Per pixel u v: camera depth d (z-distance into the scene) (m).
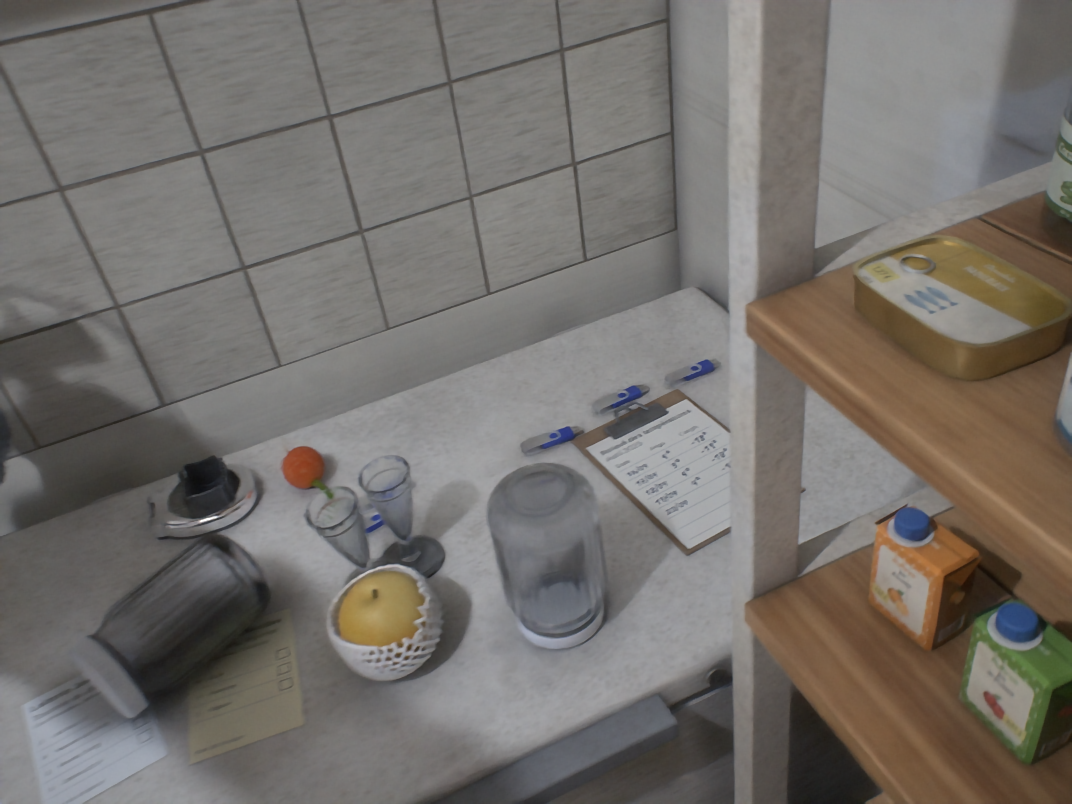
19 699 0.976
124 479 1.286
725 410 1.180
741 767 0.937
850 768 1.159
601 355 1.303
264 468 1.208
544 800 0.853
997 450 0.466
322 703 0.922
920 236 0.628
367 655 0.878
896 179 0.966
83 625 1.042
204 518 1.113
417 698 0.912
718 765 1.027
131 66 1.031
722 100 1.208
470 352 1.405
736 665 0.851
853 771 1.166
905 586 0.694
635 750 0.872
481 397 1.264
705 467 1.099
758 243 0.573
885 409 0.500
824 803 1.180
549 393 1.252
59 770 0.905
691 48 1.233
